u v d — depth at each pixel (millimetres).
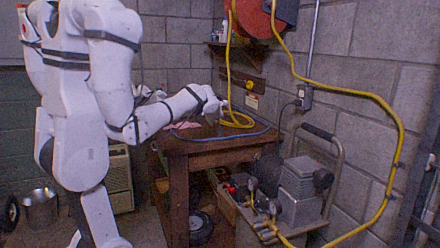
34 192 1952
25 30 853
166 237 1542
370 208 945
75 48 712
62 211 2062
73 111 725
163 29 2020
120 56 606
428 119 642
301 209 876
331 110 1071
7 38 1564
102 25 563
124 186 1953
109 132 701
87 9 595
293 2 1173
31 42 843
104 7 582
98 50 589
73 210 915
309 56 1111
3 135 1812
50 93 768
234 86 1900
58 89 730
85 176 791
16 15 1548
